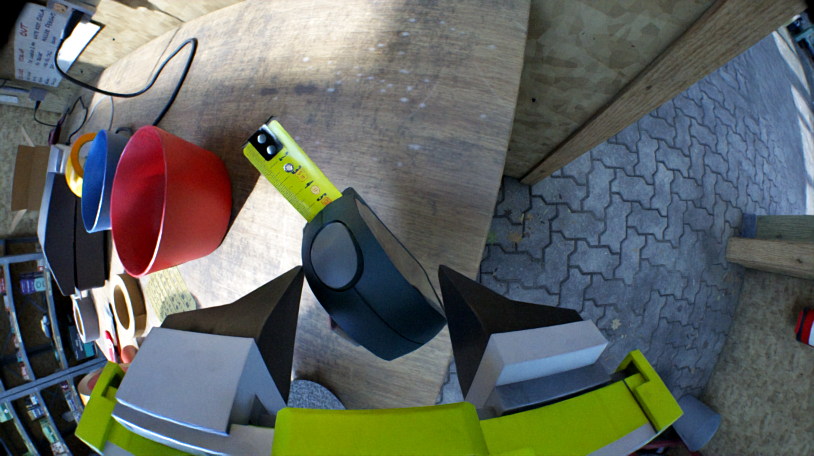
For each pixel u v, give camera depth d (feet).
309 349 0.735
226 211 0.719
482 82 0.615
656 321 3.078
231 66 0.738
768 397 1.247
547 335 0.240
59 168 0.759
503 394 0.218
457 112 0.631
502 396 0.216
